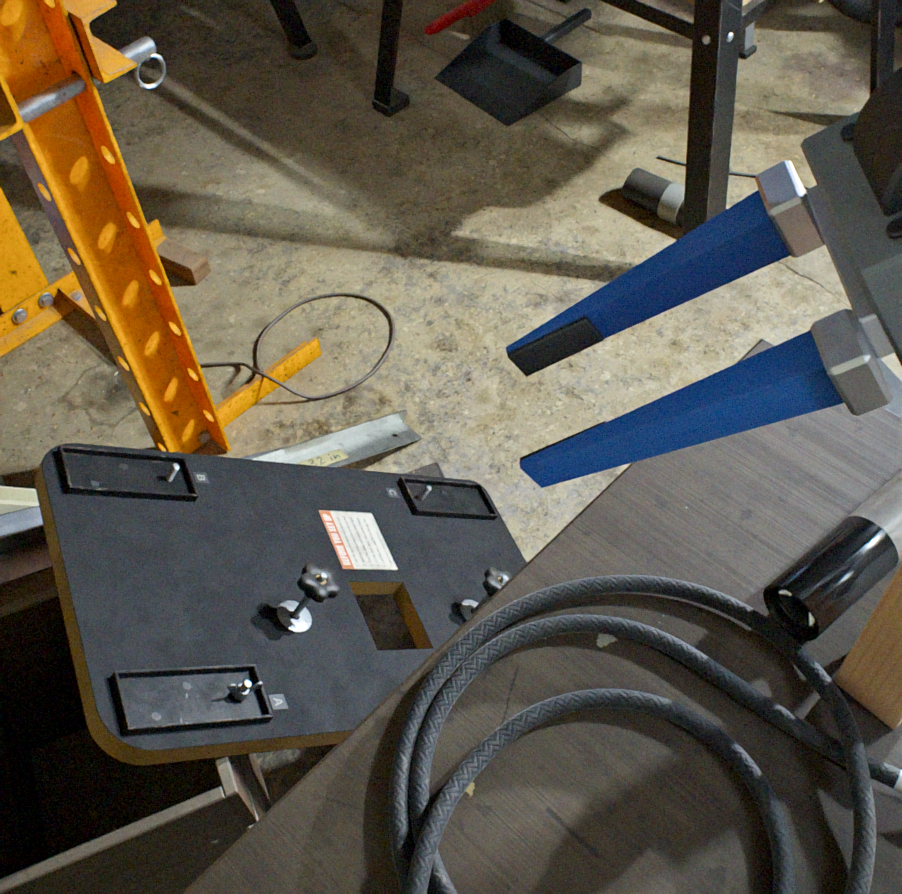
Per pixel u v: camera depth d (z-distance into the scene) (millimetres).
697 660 416
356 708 1017
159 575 1004
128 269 1236
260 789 1129
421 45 2129
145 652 931
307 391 1578
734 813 387
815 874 372
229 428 1542
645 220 1770
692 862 377
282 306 1691
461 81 2036
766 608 437
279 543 1126
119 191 1147
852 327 284
